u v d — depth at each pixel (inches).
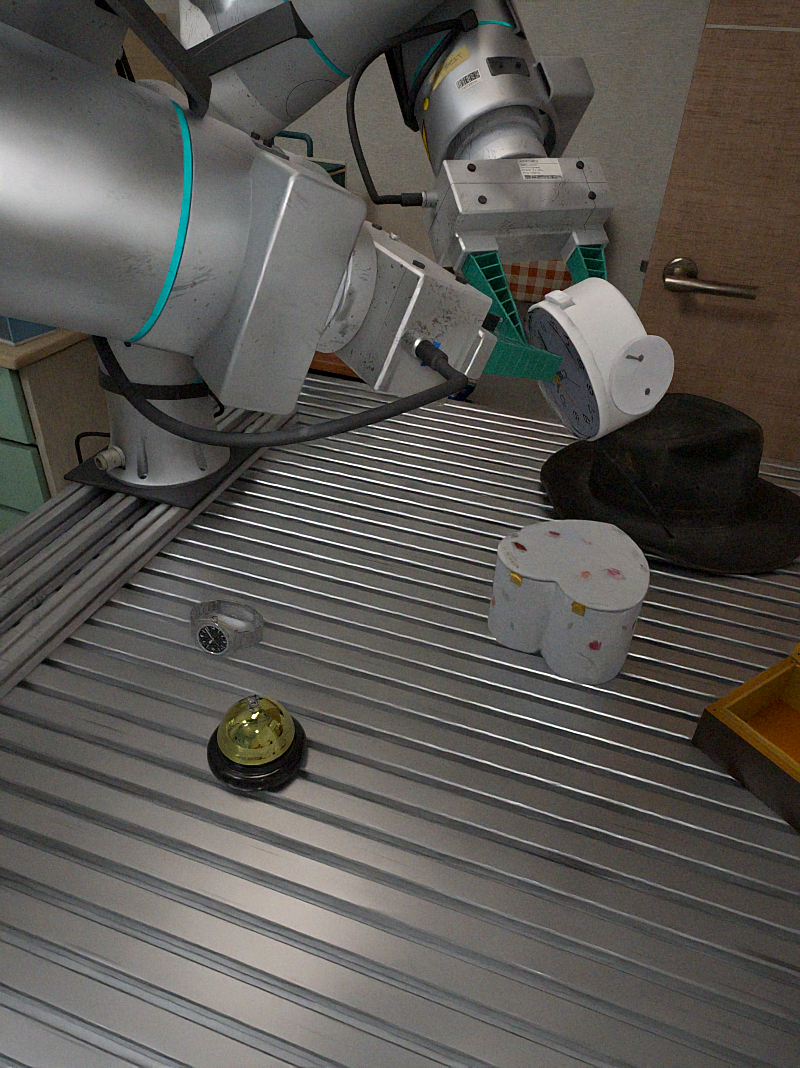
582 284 18.96
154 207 10.71
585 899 21.88
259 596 32.36
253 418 45.82
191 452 36.67
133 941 20.32
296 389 12.79
